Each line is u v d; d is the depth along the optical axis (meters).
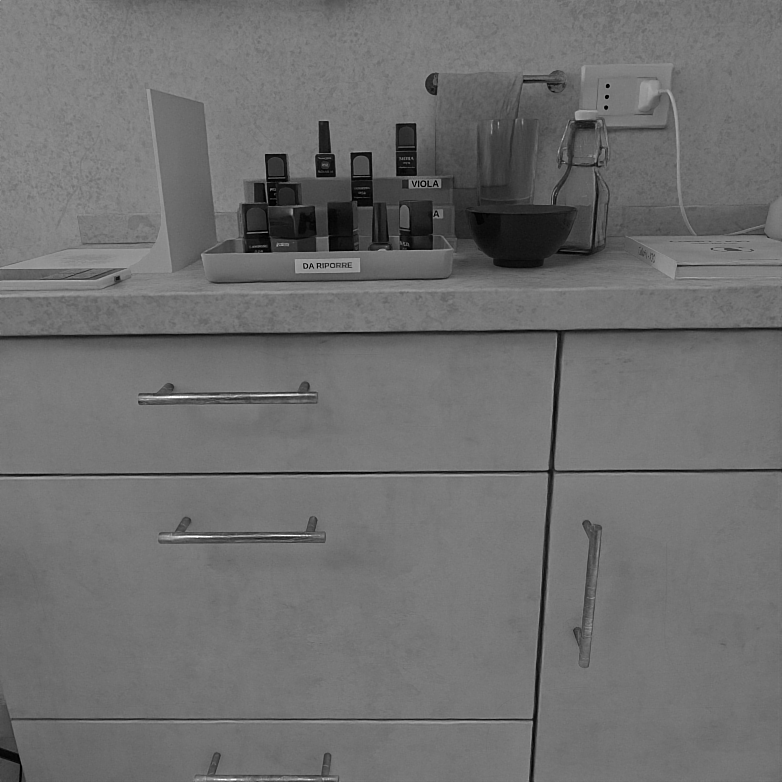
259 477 0.676
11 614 0.734
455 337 0.626
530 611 0.721
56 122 0.933
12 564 0.713
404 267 0.637
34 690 0.767
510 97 0.866
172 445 0.666
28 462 0.675
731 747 0.776
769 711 0.759
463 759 0.789
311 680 0.756
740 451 0.658
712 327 0.604
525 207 0.757
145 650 0.746
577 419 0.650
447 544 0.697
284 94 0.916
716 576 0.704
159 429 0.661
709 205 0.942
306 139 0.934
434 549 0.699
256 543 0.700
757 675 0.743
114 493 0.684
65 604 0.729
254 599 0.722
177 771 0.802
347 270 0.635
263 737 0.783
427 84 0.906
